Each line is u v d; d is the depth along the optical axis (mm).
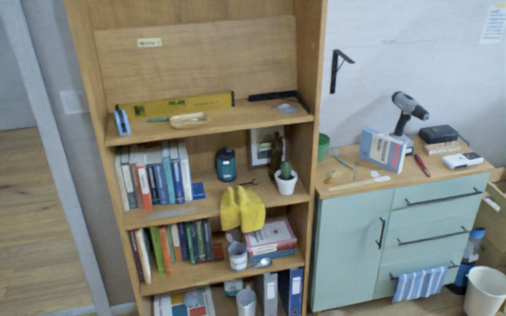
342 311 2045
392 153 1623
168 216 1478
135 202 1504
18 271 2300
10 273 2288
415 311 2038
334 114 1754
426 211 1712
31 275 2274
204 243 1715
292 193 1579
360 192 1574
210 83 1464
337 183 1593
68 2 1052
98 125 1233
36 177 3071
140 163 1422
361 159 1733
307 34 1357
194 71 1438
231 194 1527
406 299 2098
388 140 1614
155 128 1333
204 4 1396
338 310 2050
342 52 1573
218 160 1601
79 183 1649
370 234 1706
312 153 1462
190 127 1335
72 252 2416
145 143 1604
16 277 2263
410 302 2083
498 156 2100
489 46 1757
